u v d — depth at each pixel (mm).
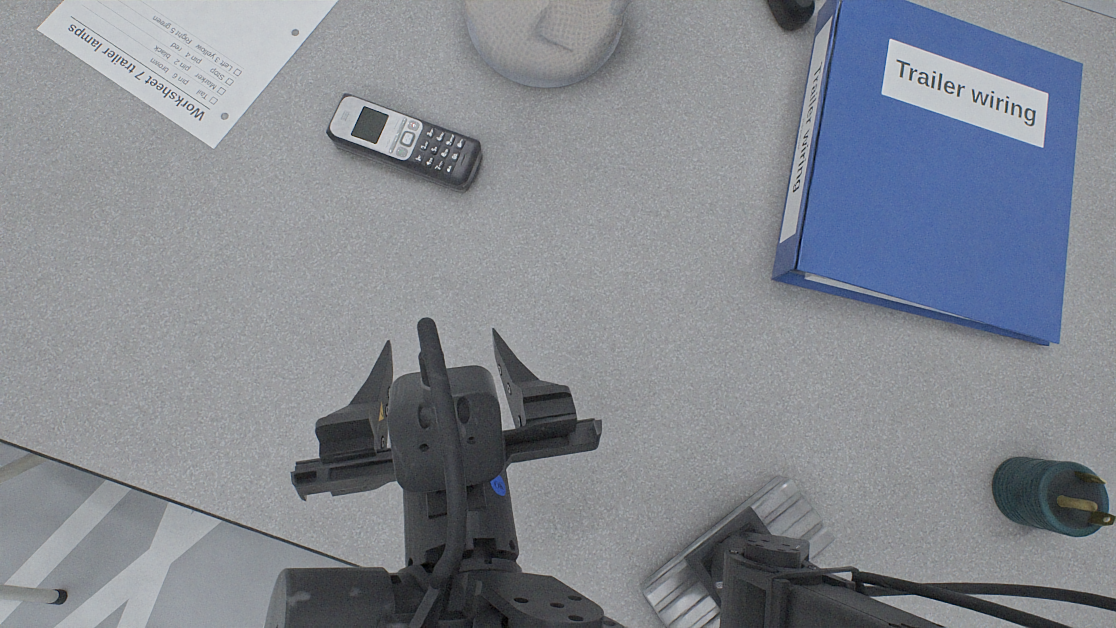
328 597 235
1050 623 284
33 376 530
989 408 560
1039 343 570
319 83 589
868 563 531
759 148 596
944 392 561
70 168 564
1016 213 569
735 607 376
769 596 351
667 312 563
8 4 590
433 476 261
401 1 608
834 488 541
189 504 517
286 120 581
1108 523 477
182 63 586
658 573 514
